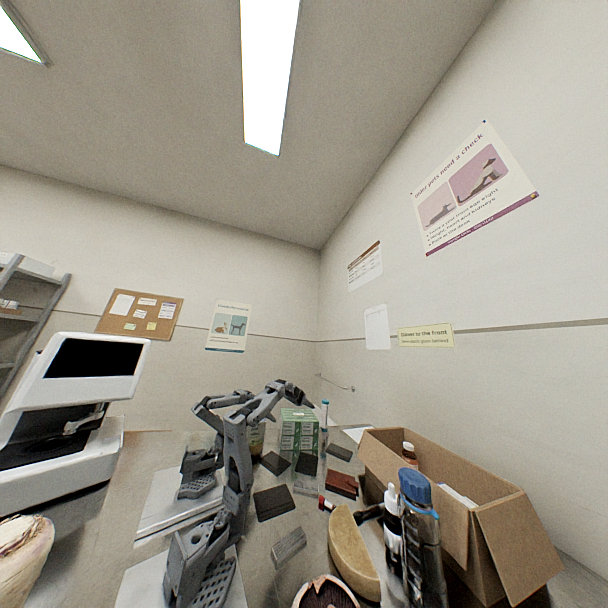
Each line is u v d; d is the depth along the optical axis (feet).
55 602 0.639
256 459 1.699
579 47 1.302
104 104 3.295
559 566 0.831
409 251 2.772
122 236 5.286
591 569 0.938
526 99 1.592
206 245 6.123
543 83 1.487
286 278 6.810
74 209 5.046
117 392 1.401
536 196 1.441
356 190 4.752
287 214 5.880
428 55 2.437
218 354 5.239
